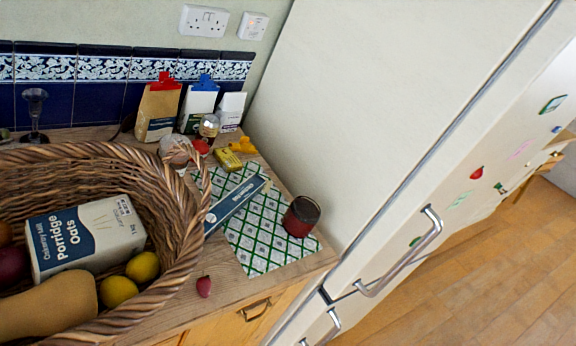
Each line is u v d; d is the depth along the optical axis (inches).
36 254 25.11
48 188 30.33
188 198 28.79
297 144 45.33
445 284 85.08
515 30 25.74
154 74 43.08
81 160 30.96
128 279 26.81
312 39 42.45
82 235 27.19
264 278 33.19
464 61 28.64
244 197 38.36
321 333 53.29
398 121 33.63
